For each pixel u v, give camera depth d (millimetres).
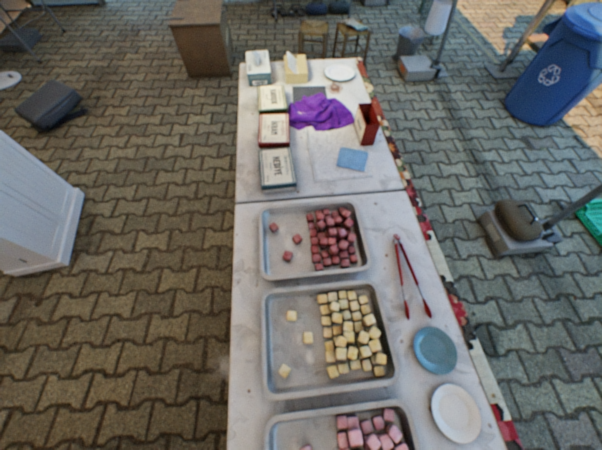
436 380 653
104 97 2432
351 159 1035
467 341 699
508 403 1239
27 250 1359
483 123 2302
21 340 1356
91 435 1159
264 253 798
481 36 3138
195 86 2540
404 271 802
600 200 1798
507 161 2067
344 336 663
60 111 2130
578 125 2306
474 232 1724
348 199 893
